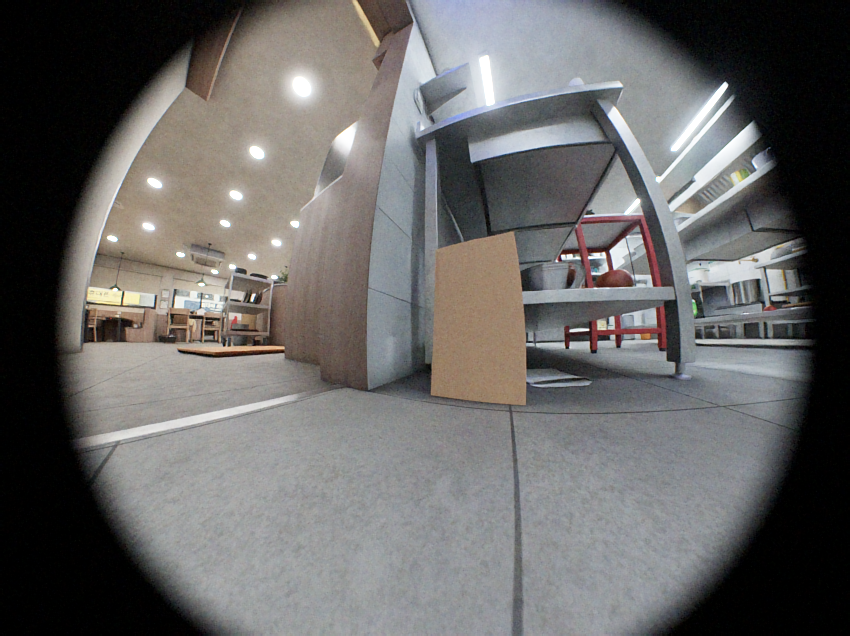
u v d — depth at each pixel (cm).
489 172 45.9
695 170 41.6
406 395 27.2
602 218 70.2
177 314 196.6
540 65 61.9
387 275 35.5
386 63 38.8
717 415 7.3
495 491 8.0
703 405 9.7
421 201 52.0
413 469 10.3
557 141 31.1
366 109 37.7
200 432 8.8
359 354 29.5
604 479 6.8
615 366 38.2
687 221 50.4
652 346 87.2
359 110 112.4
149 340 210.0
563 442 11.6
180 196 123.1
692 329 17.7
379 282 33.1
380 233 32.8
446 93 52.4
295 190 202.9
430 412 20.5
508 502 7.0
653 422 10.5
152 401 10.0
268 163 143.3
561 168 39.2
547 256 103.1
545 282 43.9
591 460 8.7
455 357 26.5
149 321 206.9
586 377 31.1
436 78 45.2
